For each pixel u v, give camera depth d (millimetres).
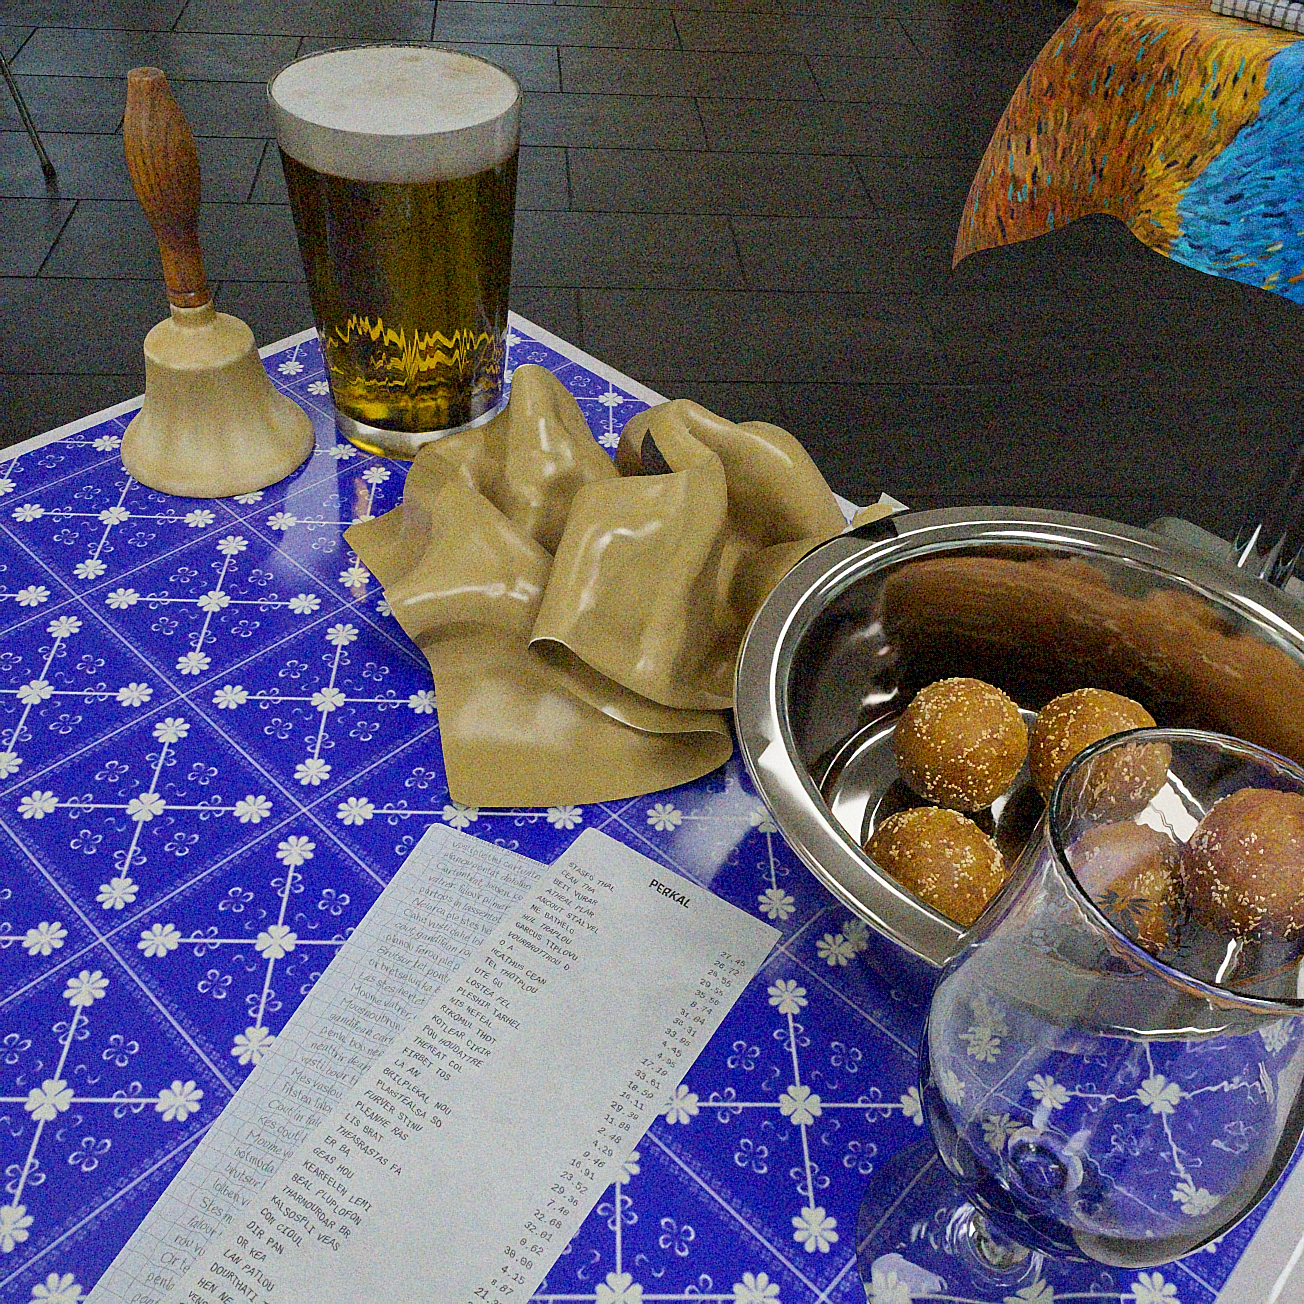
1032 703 480
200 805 429
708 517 445
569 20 3313
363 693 471
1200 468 1993
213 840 419
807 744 425
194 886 405
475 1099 358
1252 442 2055
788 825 346
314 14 3231
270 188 2504
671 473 440
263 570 517
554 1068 367
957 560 449
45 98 2753
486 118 484
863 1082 371
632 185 2613
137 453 553
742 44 3260
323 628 494
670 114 2897
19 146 2573
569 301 2252
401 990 382
